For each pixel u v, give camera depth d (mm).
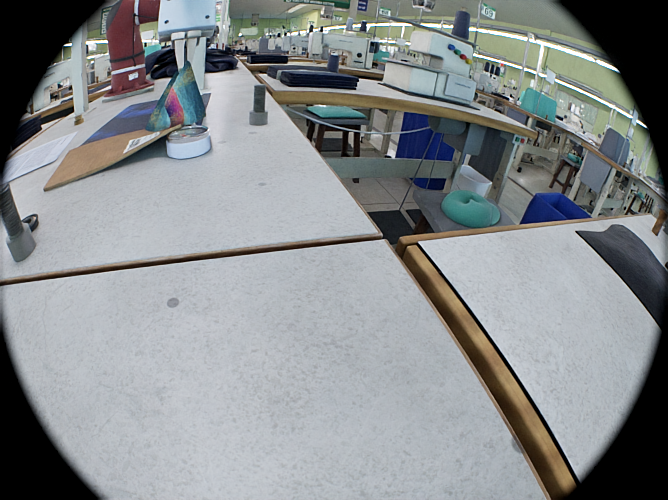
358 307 169
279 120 461
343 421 115
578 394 122
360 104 815
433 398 127
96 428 85
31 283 135
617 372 131
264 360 135
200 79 694
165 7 256
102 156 302
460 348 152
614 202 2172
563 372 136
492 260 220
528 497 79
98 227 195
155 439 92
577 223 320
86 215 206
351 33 9808
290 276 182
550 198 1174
